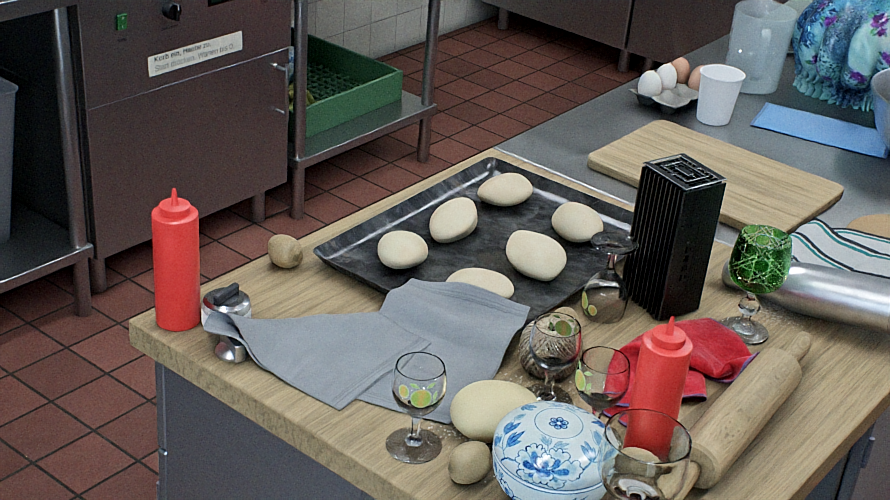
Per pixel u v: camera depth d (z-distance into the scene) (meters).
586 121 2.260
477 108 4.511
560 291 1.736
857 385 1.610
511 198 1.909
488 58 4.942
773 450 1.479
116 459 2.715
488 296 1.648
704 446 1.378
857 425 1.541
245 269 1.722
